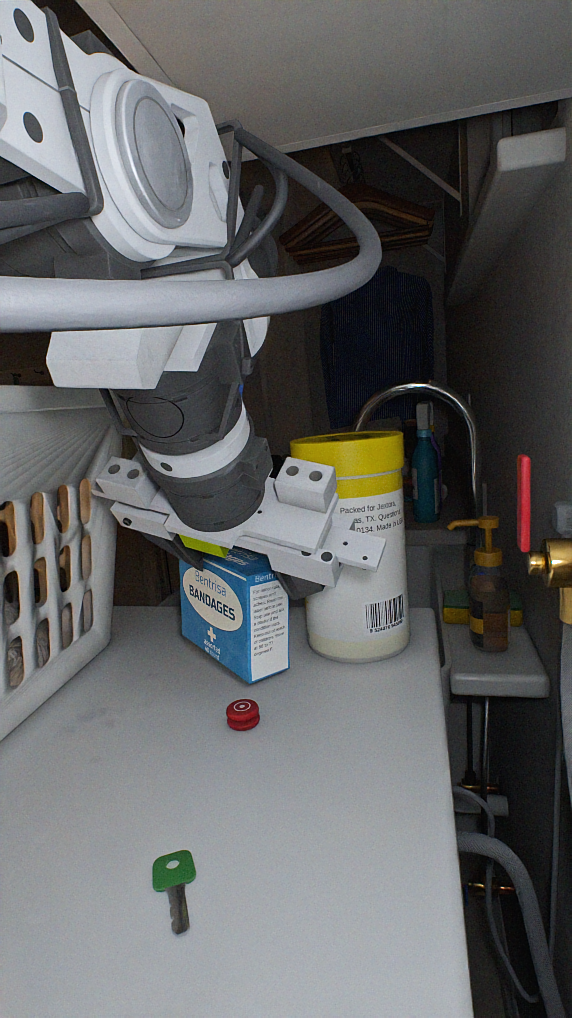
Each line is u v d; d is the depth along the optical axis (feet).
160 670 1.706
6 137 0.418
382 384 7.938
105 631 1.883
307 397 8.308
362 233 0.427
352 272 0.307
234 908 0.873
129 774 1.224
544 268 1.961
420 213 4.798
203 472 0.890
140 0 1.029
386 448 1.526
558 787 1.724
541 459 2.133
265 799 1.110
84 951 0.822
